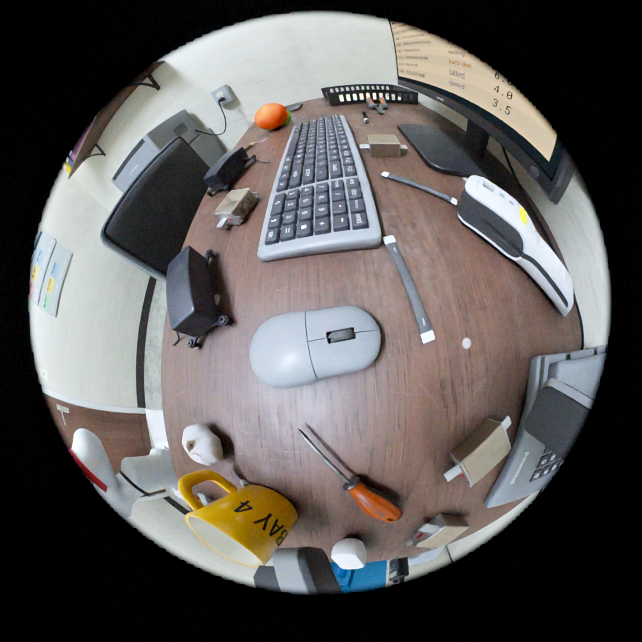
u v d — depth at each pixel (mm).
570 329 81
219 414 172
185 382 194
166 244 360
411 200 205
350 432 142
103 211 686
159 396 1036
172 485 215
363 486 107
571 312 85
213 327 209
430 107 337
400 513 81
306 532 98
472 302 151
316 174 225
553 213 107
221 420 169
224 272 232
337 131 271
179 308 165
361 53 242
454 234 177
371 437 136
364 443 135
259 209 258
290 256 208
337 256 200
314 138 276
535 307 121
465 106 92
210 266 244
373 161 246
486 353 131
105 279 838
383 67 311
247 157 302
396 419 137
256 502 99
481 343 136
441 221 186
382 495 98
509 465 62
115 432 571
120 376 874
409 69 130
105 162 343
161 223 335
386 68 313
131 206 238
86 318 611
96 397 530
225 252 244
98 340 717
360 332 144
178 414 182
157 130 305
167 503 534
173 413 184
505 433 76
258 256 211
